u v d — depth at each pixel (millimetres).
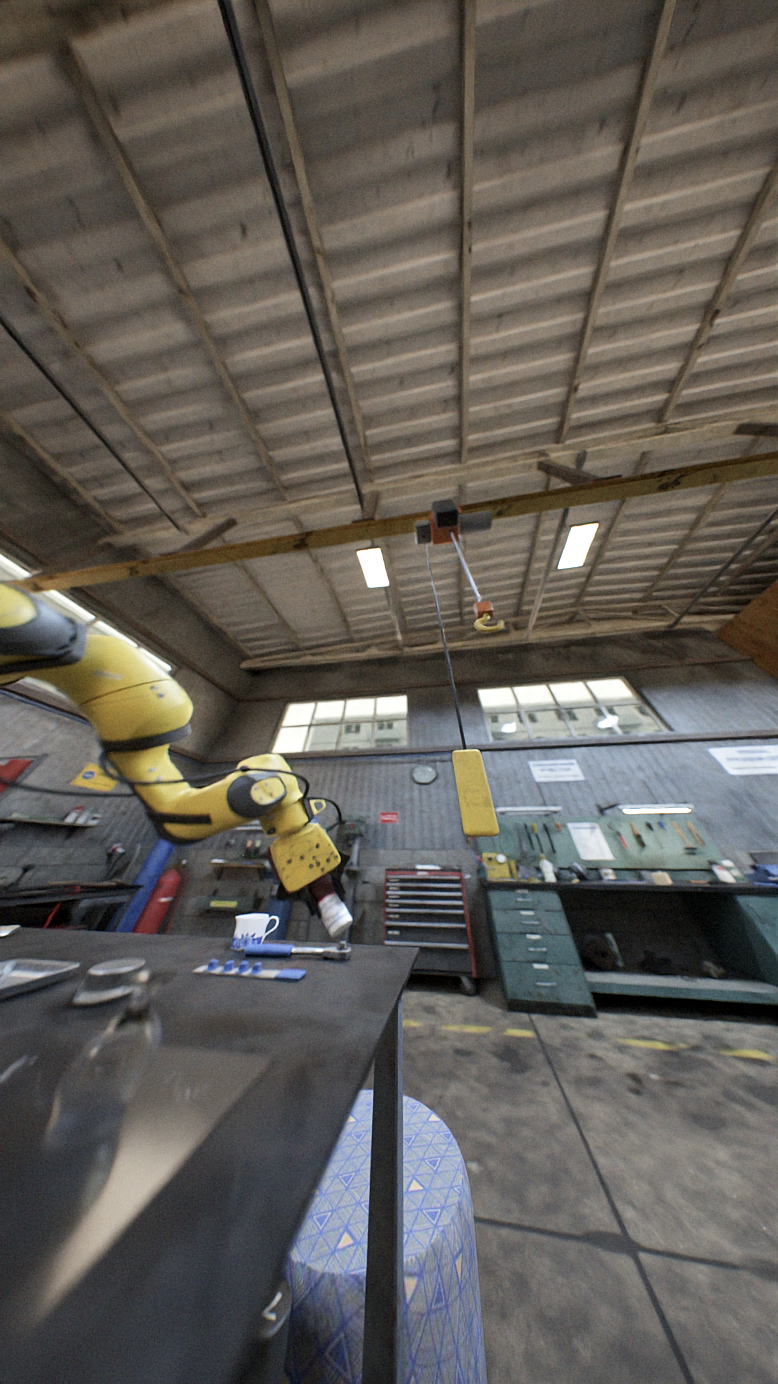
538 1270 709
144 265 2137
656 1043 1584
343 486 3478
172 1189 198
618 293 2425
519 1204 844
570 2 1565
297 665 6211
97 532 3528
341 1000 461
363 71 1661
